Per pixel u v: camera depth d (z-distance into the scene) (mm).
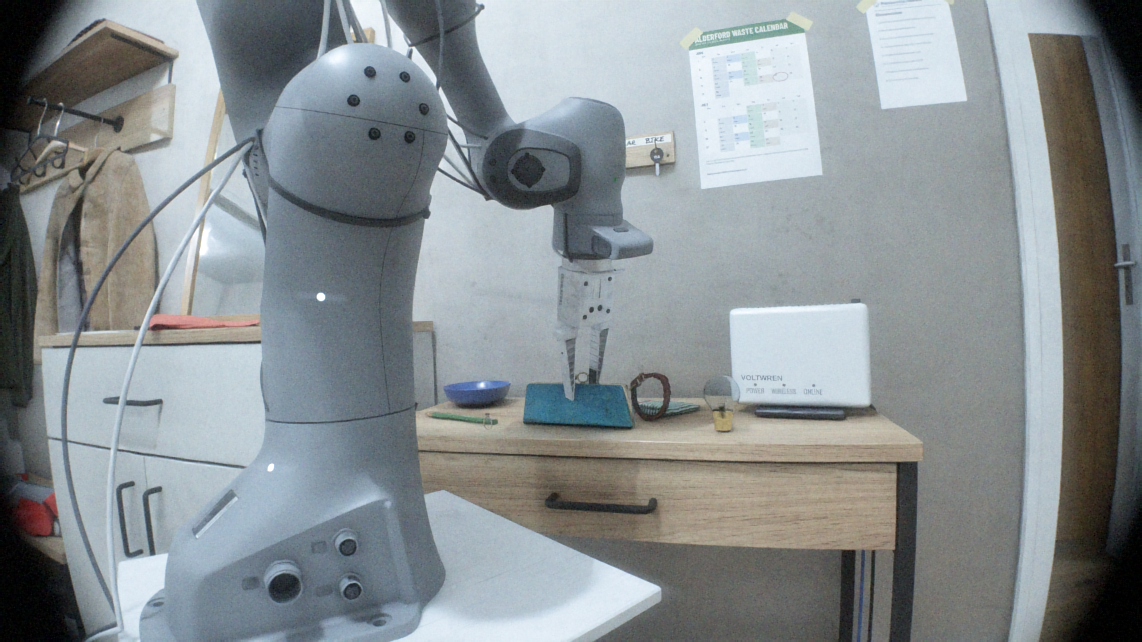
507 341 1050
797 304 899
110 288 1171
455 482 707
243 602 293
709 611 937
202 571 284
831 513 576
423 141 315
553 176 572
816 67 888
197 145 1304
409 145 308
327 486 333
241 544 299
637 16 977
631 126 981
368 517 338
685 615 950
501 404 948
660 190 965
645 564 971
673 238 959
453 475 708
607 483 648
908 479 551
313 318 338
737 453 598
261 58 358
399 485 362
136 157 1382
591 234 606
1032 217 778
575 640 320
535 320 1033
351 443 346
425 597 363
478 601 367
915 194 845
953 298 828
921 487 839
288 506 319
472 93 635
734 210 929
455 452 709
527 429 722
